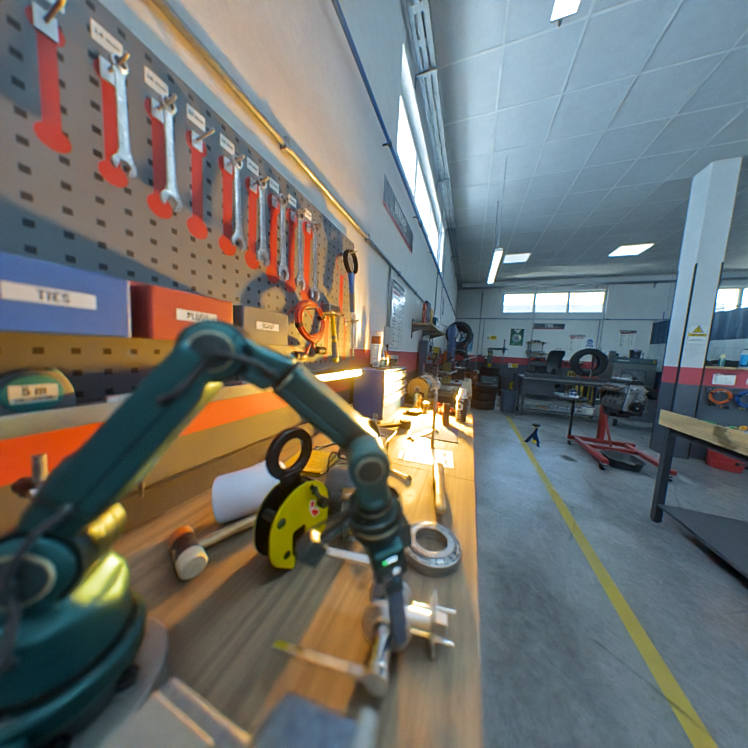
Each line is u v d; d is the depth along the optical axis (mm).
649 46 2042
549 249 5924
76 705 204
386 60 1552
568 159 3238
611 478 2719
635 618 1237
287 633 337
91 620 216
